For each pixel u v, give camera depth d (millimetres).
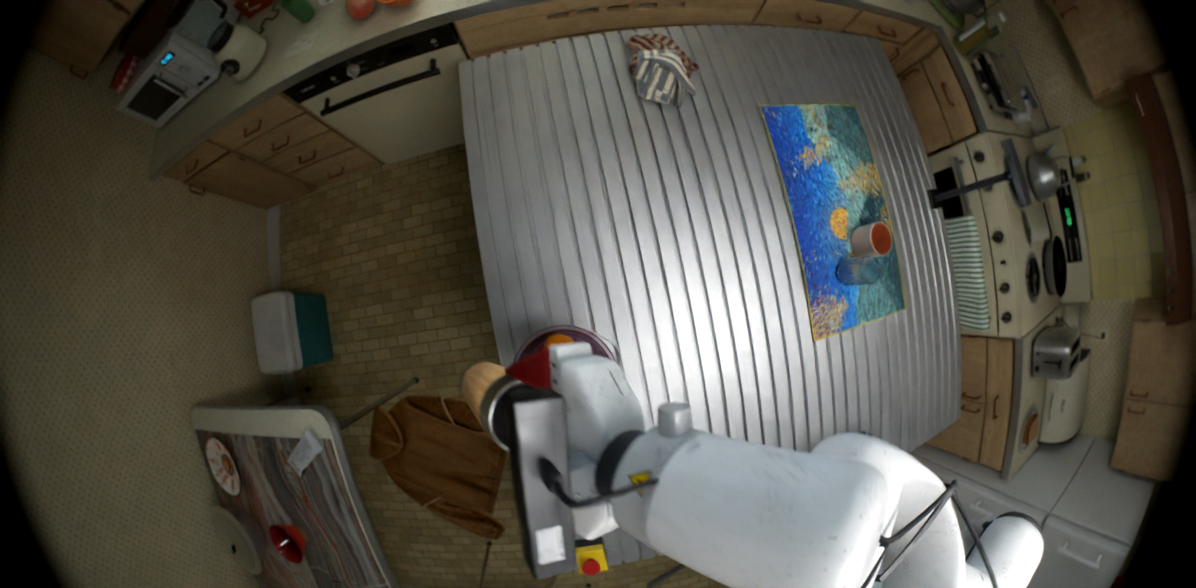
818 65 793
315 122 996
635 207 760
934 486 143
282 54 710
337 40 711
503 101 774
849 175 768
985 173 776
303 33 714
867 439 168
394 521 1501
